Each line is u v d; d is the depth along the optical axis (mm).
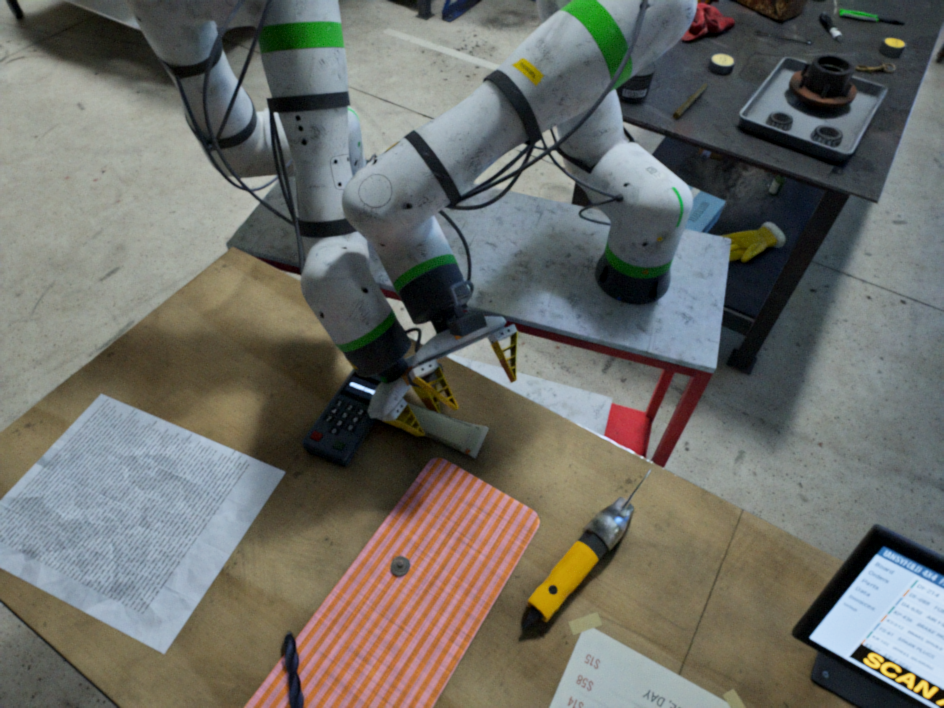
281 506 1002
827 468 2111
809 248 1891
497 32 3903
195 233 2768
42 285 2569
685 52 2069
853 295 2592
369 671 857
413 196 814
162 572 936
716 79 1970
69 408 1107
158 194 2925
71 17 3951
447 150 809
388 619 898
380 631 888
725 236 2459
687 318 1277
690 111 1859
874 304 2563
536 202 1490
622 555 961
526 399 1131
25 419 1093
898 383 2326
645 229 1160
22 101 3376
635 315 1280
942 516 2013
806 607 918
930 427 2213
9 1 3842
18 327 2435
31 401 2232
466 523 986
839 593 743
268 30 909
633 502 1014
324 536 973
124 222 2806
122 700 835
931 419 2233
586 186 1156
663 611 912
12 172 3010
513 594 924
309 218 1017
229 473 1035
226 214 2847
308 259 974
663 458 1483
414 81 3547
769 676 862
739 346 2422
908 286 2627
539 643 884
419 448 1068
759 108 1868
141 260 2663
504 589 928
